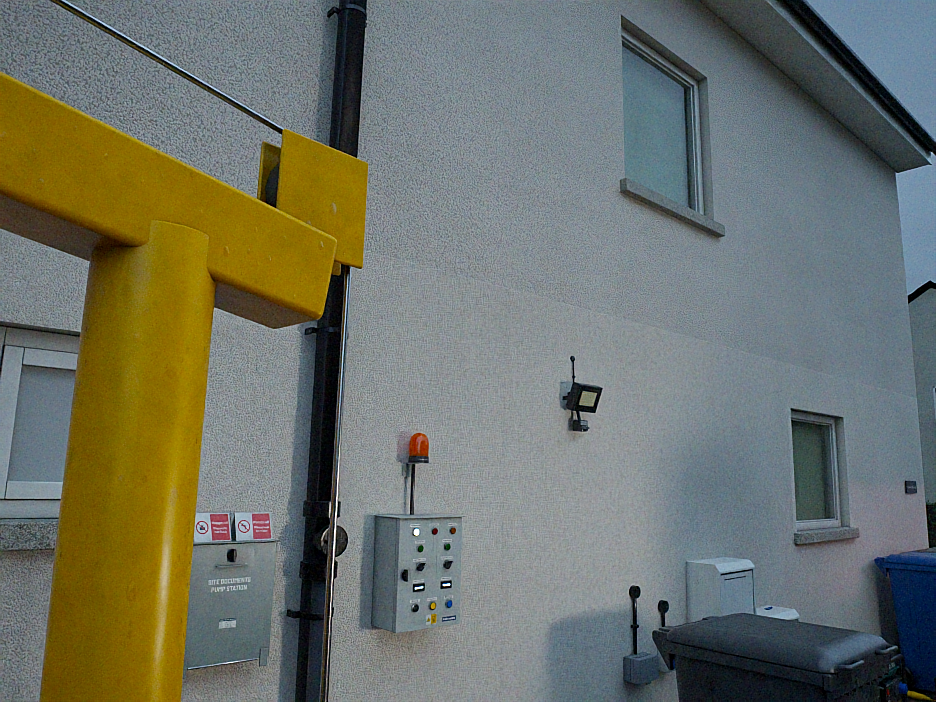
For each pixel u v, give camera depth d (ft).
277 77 8.574
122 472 1.208
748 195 16.722
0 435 6.393
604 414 12.035
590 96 12.895
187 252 1.321
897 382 22.294
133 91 7.388
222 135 8.007
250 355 7.916
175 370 1.280
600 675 11.178
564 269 11.790
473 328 10.238
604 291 12.455
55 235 1.269
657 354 13.303
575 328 11.781
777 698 7.955
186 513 1.285
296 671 7.826
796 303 17.806
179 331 1.294
